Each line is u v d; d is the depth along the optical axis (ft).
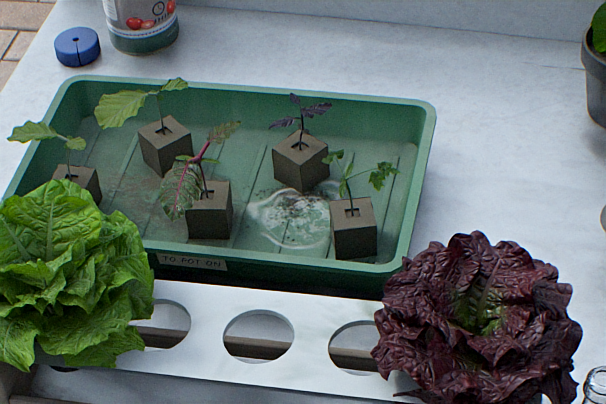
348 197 3.740
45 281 3.037
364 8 4.247
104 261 3.028
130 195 3.832
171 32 4.272
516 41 4.138
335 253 3.557
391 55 4.151
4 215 3.046
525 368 2.732
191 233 3.673
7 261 3.047
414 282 2.851
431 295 2.854
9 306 2.953
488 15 4.127
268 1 4.335
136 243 3.083
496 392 2.723
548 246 3.549
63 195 3.027
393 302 2.824
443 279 2.856
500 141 3.839
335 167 3.827
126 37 4.234
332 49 4.201
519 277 2.809
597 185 3.681
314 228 3.674
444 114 3.941
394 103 3.768
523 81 4.006
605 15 3.593
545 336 2.798
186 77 4.184
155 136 3.813
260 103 3.888
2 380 3.224
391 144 3.854
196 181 3.384
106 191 3.865
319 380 2.976
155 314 3.539
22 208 3.041
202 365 3.040
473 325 2.905
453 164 3.795
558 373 2.832
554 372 2.837
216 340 3.084
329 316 3.095
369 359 3.243
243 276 3.561
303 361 3.016
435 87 4.027
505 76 4.030
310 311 3.111
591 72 3.682
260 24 4.328
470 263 2.856
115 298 3.000
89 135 4.039
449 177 3.761
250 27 4.323
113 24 4.224
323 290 3.530
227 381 3.002
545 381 2.801
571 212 3.623
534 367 2.720
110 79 3.980
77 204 3.057
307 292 3.532
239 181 3.830
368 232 3.504
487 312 2.874
